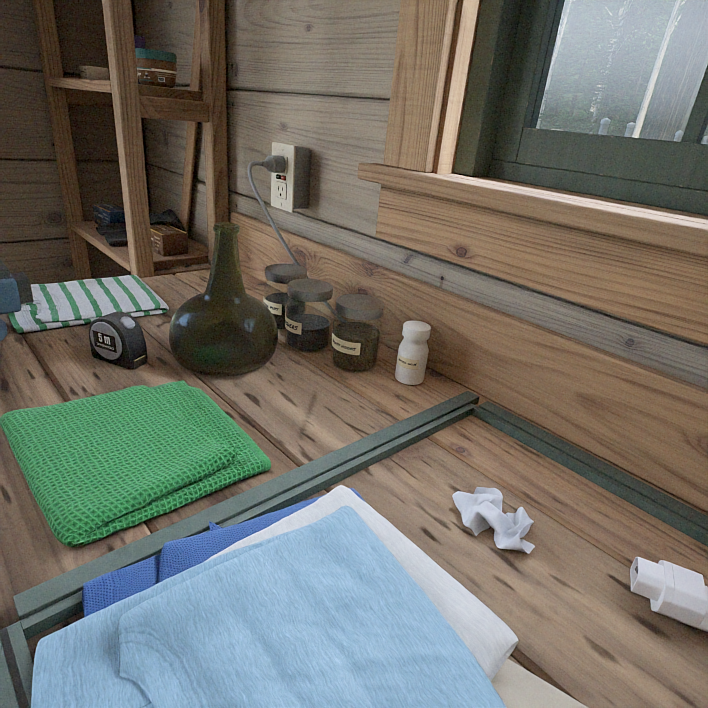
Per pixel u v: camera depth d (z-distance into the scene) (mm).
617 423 558
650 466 541
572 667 350
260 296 973
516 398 649
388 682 300
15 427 504
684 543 470
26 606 341
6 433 505
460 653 317
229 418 575
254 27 943
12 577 372
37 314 787
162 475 451
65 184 1328
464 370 702
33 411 529
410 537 445
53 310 795
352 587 347
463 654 317
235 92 1040
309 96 878
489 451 575
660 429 525
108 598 351
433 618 334
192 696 292
